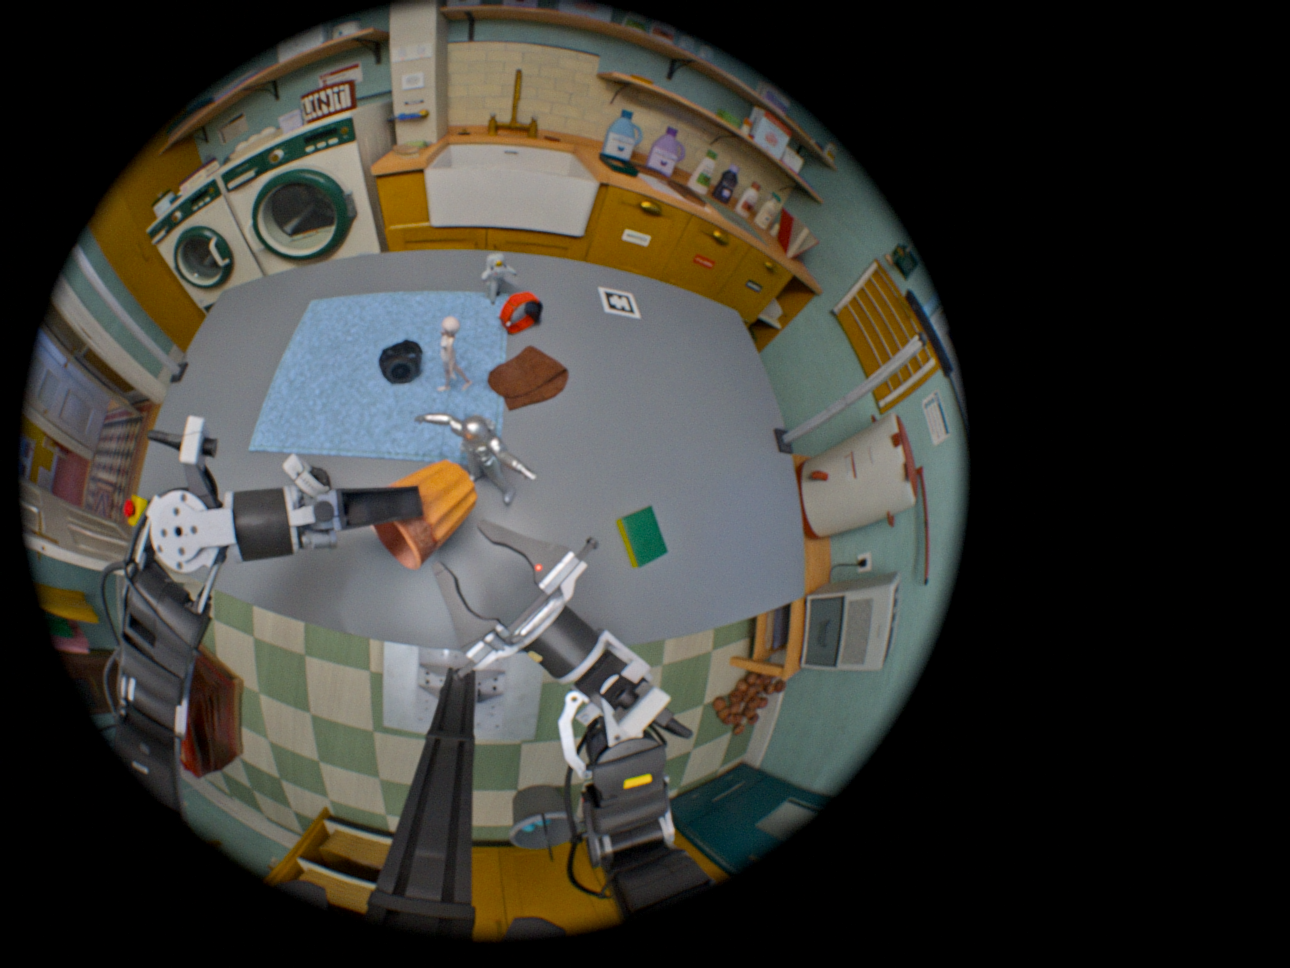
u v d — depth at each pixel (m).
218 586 0.360
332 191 0.632
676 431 0.493
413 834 0.099
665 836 0.080
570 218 0.800
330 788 0.682
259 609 0.971
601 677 0.203
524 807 0.633
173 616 0.110
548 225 0.841
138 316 0.785
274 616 0.971
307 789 0.648
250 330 0.539
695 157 0.669
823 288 0.644
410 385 0.489
